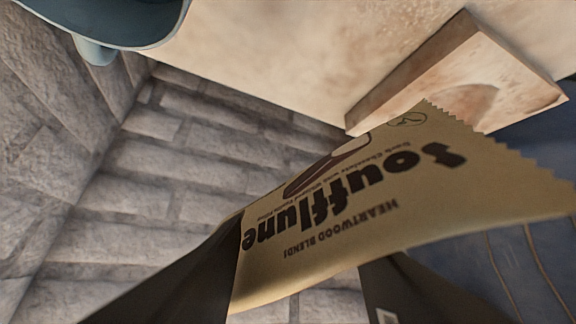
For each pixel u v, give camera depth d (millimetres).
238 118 609
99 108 366
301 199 83
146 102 516
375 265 65
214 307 64
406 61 232
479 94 237
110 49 141
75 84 295
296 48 235
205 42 238
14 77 213
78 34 104
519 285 296
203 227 452
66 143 311
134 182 432
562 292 269
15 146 234
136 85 481
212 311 63
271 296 72
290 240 75
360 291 541
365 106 281
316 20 207
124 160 442
